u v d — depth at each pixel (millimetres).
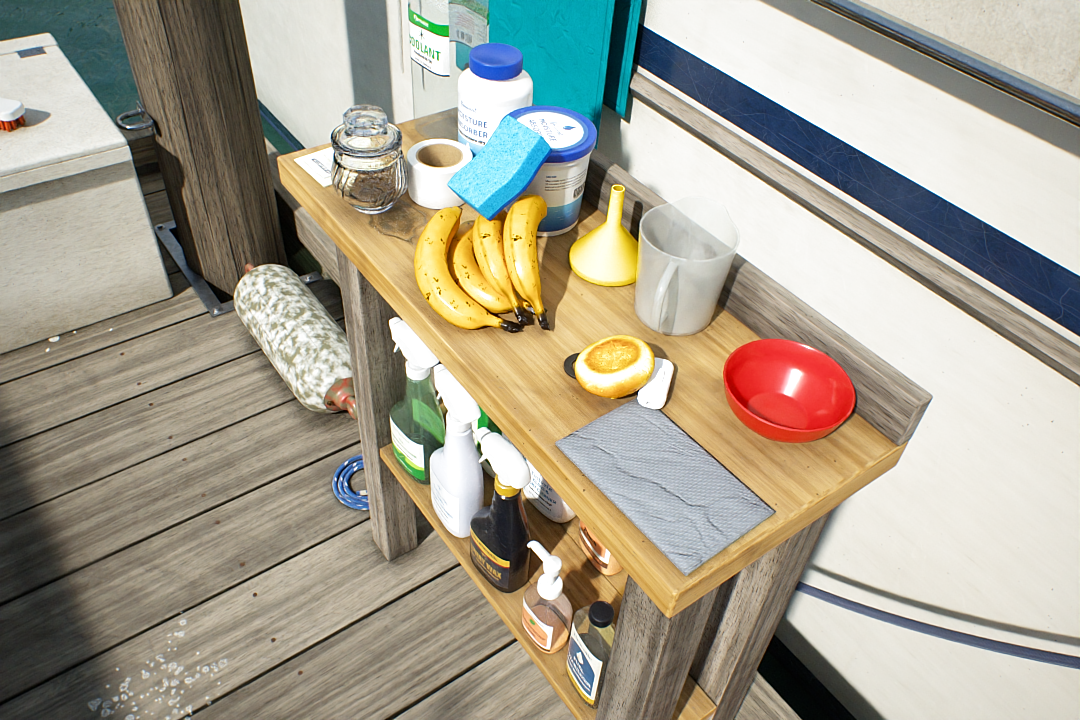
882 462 822
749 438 822
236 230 2140
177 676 1494
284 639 1552
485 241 898
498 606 1253
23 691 1466
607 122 1679
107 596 1593
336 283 2197
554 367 875
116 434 1861
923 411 801
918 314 1263
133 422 1888
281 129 3439
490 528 1194
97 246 1982
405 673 1520
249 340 2089
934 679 1525
